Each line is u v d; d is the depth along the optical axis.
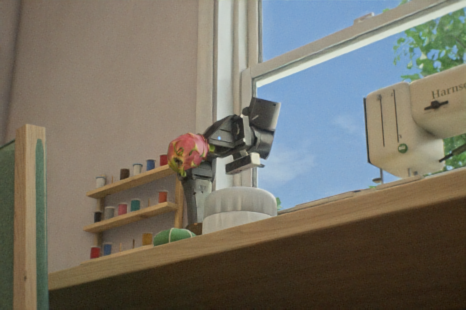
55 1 3.150
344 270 1.268
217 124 1.744
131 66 2.655
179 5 2.569
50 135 2.881
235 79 2.385
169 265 1.241
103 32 2.838
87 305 1.560
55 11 3.126
